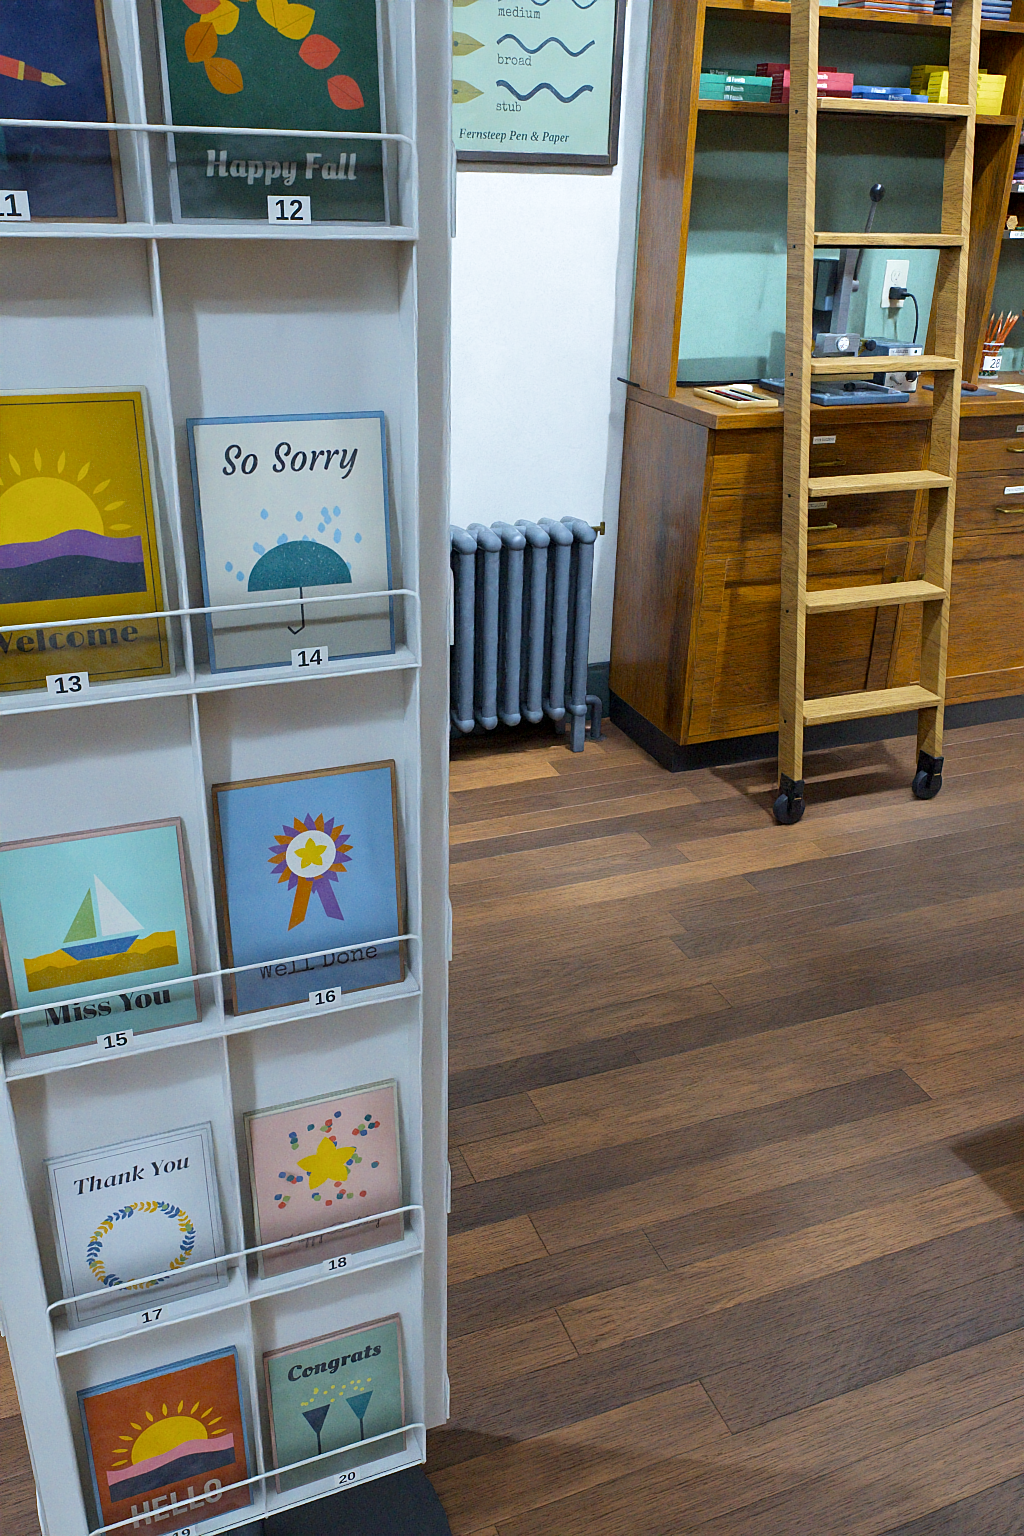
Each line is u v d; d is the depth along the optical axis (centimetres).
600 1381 159.6
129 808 79.2
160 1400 99.1
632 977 239.9
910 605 325.3
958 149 271.4
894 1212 187.1
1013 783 322.4
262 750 81.0
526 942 249.8
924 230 327.9
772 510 297.7
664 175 284.9
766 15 275.8
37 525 69.2
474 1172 192.3
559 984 237.3
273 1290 96.1
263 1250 95.6
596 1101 207.7
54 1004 79.1
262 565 74.5
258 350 71.0
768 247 313.4
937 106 262.8
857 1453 151.6
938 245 271.2
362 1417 107.7
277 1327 102.0
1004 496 322.5
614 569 337.6
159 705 77.2
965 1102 209.9
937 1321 169.4
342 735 82.7
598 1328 166.9
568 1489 146.5
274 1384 103.1
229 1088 87.0
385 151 67.7
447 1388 112.9
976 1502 146.4
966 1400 158.6
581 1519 143.2
